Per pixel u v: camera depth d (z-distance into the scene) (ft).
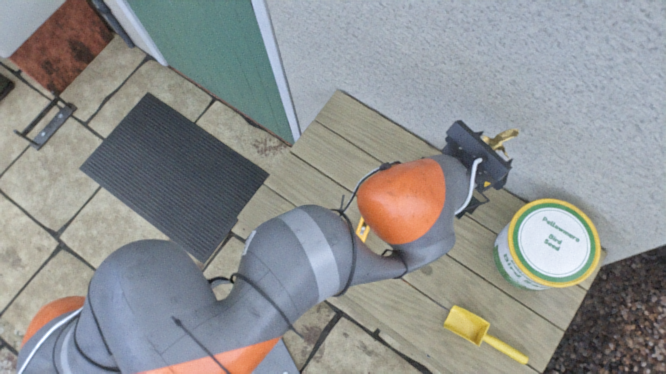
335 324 6.637
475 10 2.690
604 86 2.567
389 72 3.829
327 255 2.078
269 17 4.303
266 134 7.599
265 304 1.966
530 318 3.860
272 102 6.352
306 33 4.139
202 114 7.787
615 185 3.230
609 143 2.919
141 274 1.833
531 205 3.589
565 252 3.465
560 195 3.777
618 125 2.744
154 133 7.672
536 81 2.864
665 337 6.338
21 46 6.957
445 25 2.950
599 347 6.345
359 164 4.358
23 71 7.523
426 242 2.379
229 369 1.877
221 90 7.399
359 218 4.199
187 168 7.463
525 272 3.431
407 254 2.441
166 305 1.812
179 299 1.844
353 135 4.452
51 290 6.989
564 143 3.195
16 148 7.760
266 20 4.325
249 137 7.597
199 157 7.496
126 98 7.951
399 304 3.950
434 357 3.806
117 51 8.252
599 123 2.828
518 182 4.021
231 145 7.569
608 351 6.321
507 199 4.182
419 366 6.408
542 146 3.379
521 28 2.590
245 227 7.137
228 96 7.438
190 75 7.796
